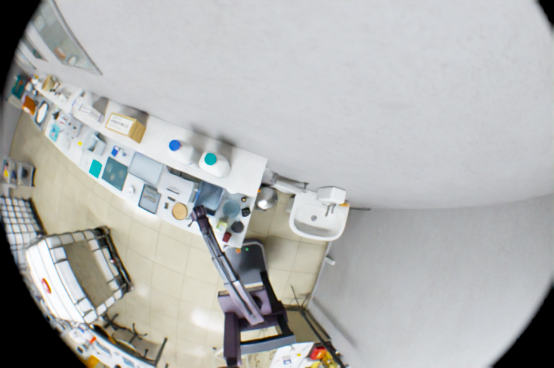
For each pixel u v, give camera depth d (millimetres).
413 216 1126
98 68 300
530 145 109
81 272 504
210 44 223
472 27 71
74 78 378
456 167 347
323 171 771
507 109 114
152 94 443
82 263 585
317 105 325
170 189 906
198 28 191
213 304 1541
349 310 1200
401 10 107
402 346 497
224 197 1179
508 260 245
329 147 501
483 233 499
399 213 1286
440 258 725
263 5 149
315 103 321
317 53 207
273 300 1077
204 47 231
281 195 2186
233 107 420
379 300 990
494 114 142
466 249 570
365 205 1567
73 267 432
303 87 285
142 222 1551
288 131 475
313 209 1546
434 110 217
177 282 1488
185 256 1633
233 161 760
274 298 1107
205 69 290
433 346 310
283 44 205
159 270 1453
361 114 308
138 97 491
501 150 189
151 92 430
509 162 196
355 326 1001
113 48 219
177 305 1369
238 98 373
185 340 1167
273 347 589
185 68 293
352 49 182
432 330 418
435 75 160
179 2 140
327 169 723
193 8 154
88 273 593
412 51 147
